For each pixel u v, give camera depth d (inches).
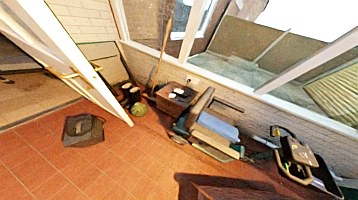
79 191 28.19
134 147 39.43
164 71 47.06
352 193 39.90
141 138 42.56
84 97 48.05
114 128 43.28
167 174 35.27
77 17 30.73
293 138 25.07
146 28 52.40
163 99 39.99
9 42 73.69
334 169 41.54
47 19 9.11
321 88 114.40
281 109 32.95
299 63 23.76
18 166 29.26
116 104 25.57
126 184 31.22
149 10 47.28
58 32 10.13
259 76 137.92
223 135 30.15
